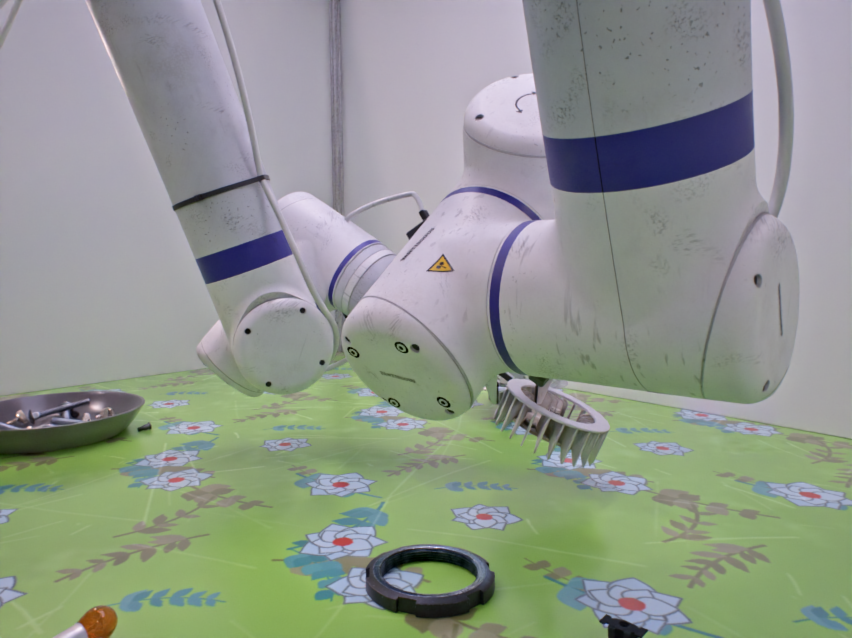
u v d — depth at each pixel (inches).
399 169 62.38
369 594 21.10
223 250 27.10
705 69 12.44
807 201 39.28
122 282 55.44
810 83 38.90
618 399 47.67
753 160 13.80
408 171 61.57
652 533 25.84
